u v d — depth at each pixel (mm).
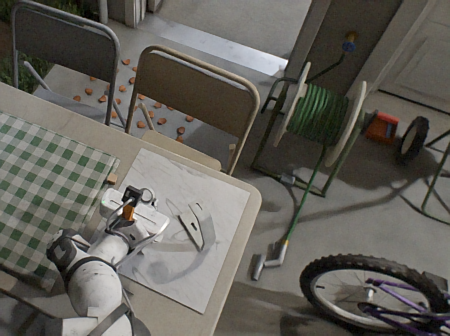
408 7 1969
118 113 2057
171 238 1380
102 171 1492
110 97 1795
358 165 2361
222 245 1371
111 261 1124
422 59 2324
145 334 863
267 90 2605
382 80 2522
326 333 1938
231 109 1600
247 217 1422
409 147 2231
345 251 2124
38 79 2064
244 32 2840
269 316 1971
